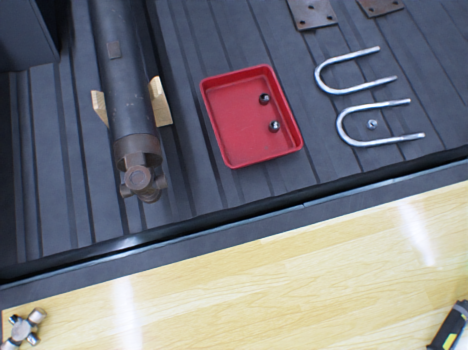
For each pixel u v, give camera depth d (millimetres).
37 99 784
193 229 855
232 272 648
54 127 758
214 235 676
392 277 649
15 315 602
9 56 811
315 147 757
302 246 668
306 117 784
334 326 616
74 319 614
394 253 665
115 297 629
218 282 641
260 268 652
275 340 607
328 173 735
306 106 790
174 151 749
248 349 601
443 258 663
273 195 712
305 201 917
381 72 826
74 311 619
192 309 623
